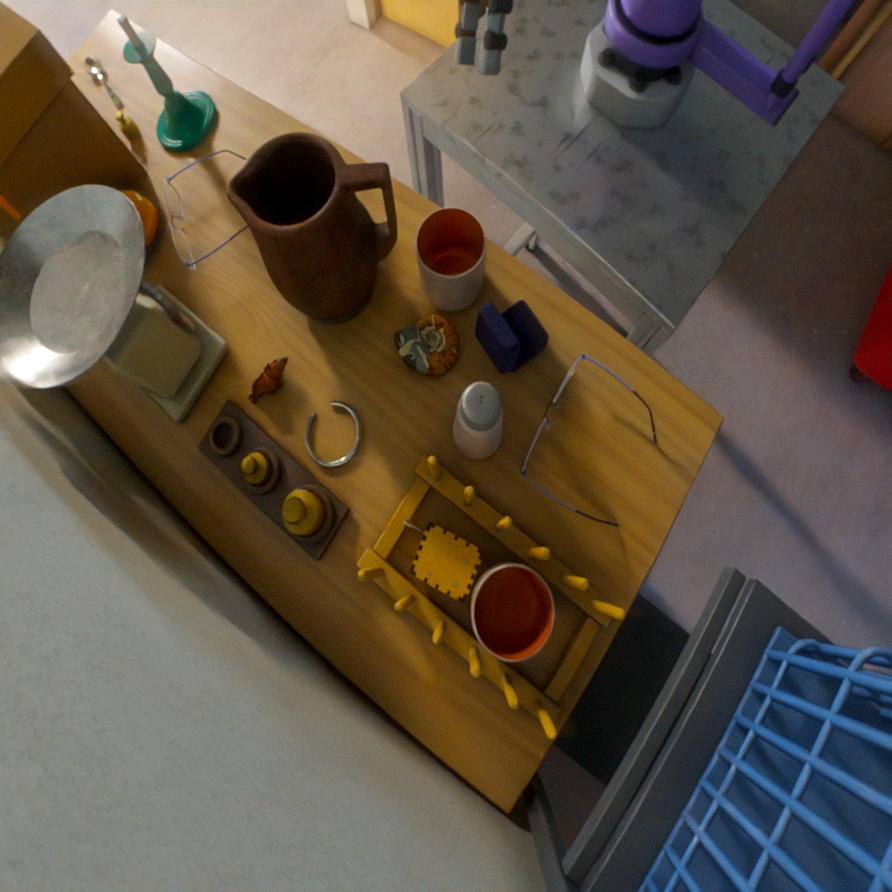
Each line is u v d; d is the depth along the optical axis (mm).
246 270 590
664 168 564
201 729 274
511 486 527
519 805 533
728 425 1379
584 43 604
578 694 486
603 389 539
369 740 428
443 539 479
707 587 1306
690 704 355
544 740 480
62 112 492
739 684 350
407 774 420
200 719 281
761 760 334
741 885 247
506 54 606
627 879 331
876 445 1341
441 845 349
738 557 1314
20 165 483
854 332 1406
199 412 561
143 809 197
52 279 416
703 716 348
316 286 472
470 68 605
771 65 586
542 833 414
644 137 573
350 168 410
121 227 413
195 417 561
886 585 1271
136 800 198
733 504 1340
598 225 554
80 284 413
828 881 316
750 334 1423
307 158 442
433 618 489
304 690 423
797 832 323
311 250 426
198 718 281
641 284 538
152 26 1799
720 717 347
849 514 1312
